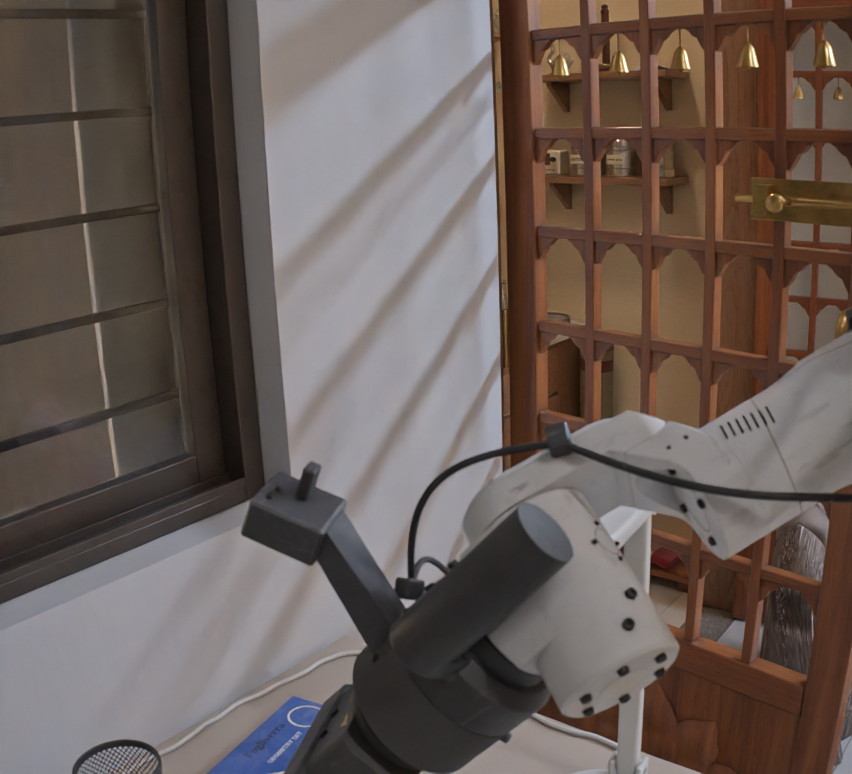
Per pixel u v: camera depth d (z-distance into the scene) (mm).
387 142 1111
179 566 958
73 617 861
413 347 1209
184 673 982
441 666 434
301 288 1039
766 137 1023
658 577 2810
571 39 1198
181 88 962
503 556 405
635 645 403
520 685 457
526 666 432
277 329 1023
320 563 476
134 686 930
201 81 959
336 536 475
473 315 1303
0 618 822
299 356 1052
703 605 2621
